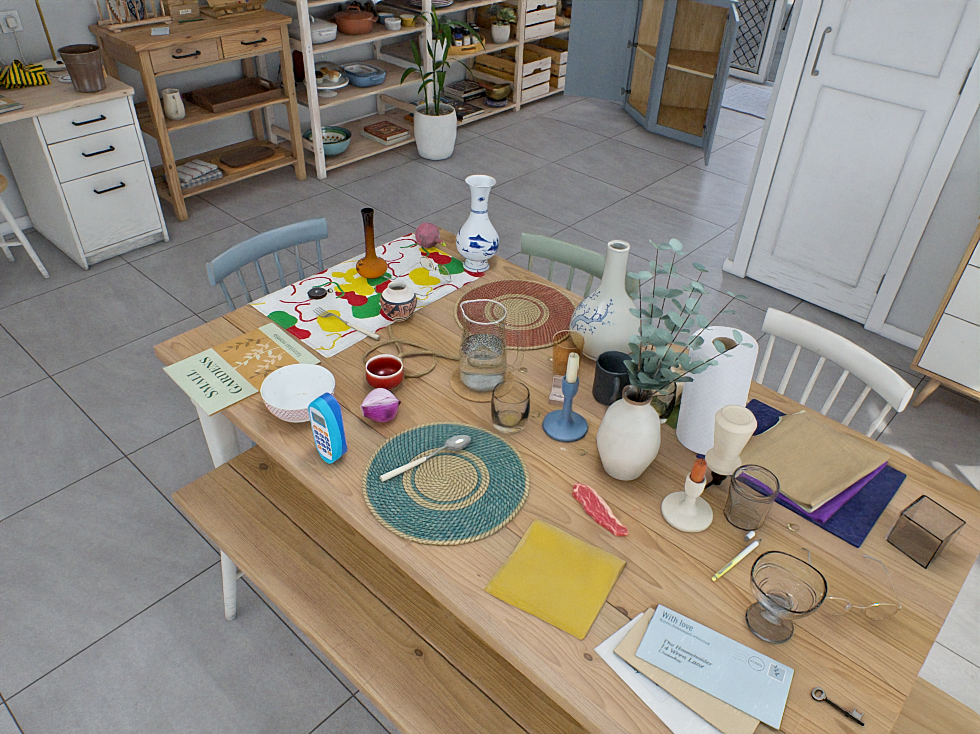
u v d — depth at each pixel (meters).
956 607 2.126
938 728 1.384
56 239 3.501
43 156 3.079
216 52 3.540
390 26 4.209
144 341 2.987
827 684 1.125
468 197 4.138
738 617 1.212
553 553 1.292
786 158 3.161
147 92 3.402
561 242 2.092
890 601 1.246
